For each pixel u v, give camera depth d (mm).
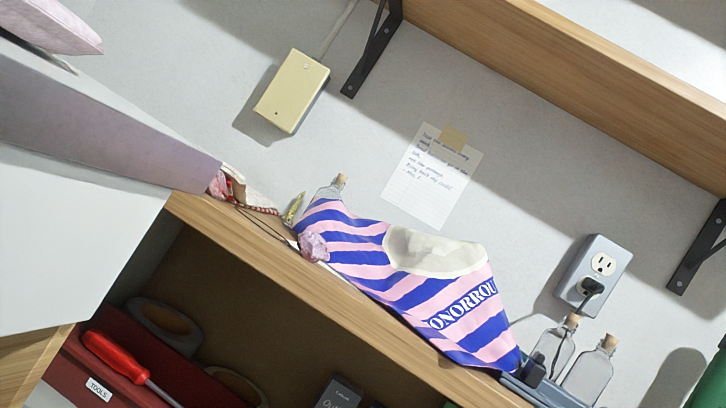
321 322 769
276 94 777
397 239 630
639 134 703
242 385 744
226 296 786
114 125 263
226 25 838
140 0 856
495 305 552
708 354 727
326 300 449
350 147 801
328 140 806
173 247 801
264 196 747
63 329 385
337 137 805
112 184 307
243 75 828
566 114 774
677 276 735
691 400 665
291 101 774
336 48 817
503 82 787
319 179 802
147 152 302
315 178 803
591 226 757
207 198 480
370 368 757
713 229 736
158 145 308
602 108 696
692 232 743
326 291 449
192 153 350
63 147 240
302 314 773
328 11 823
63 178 267
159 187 357
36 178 250
